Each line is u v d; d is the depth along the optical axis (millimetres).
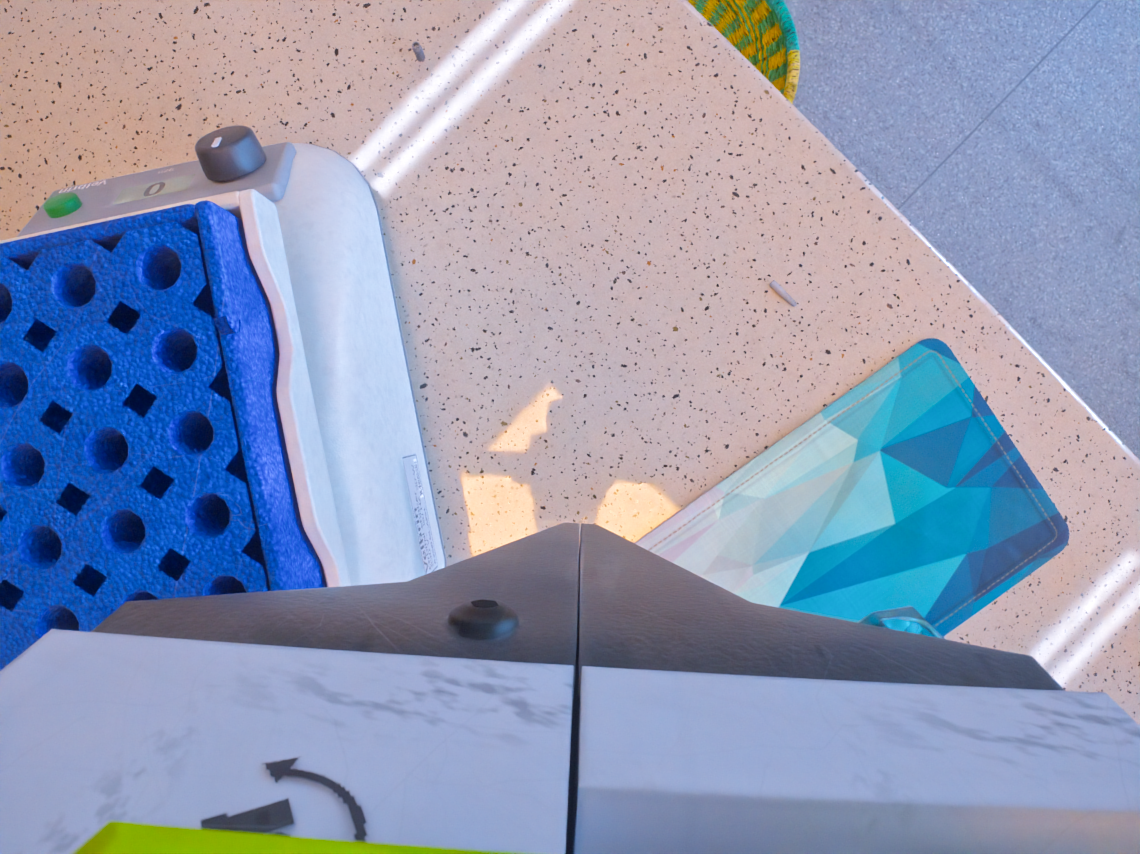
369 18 337
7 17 336
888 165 1233
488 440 344
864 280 343
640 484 345
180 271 200
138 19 337
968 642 348
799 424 345
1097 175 1236
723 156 340
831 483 344
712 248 342
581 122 339
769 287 342
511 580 74
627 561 86
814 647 58
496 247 341
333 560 226
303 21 337
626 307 342
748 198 341
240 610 59
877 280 343
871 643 60
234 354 200
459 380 343
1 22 336
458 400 343
